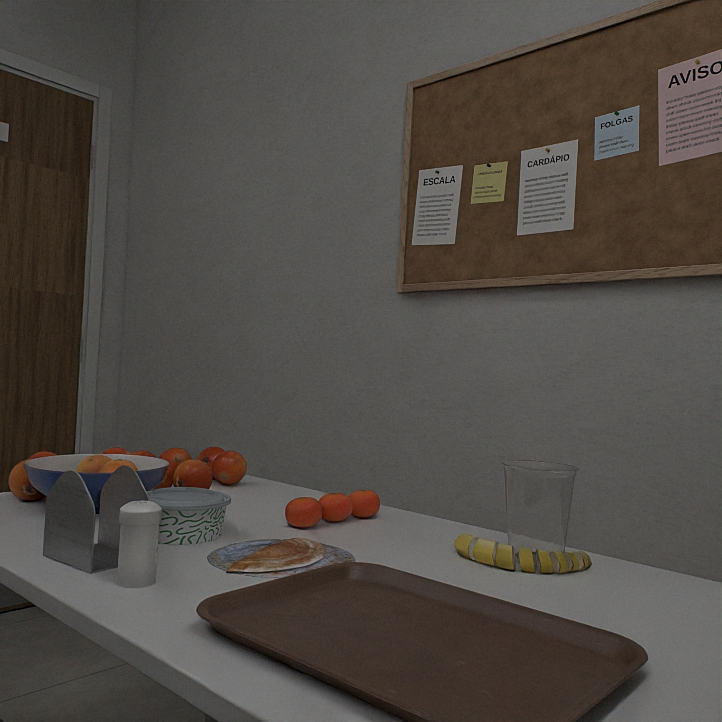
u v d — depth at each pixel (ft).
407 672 2.087
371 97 6.877
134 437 9.682
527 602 2.841
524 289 5.611
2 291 8.867
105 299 9.876
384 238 6.672
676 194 4.798
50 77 9.211
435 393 6.170
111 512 3.319
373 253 6.761
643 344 4.944
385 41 6.784
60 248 9.387
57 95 9.315
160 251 9.445
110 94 9.817
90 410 9.716
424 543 3.737
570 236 5.313
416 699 1.919
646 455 4.895
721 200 4.602
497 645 2.336
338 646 2.255
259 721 1.805
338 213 7.120
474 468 5.855
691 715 1.950
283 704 1.876
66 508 3.062
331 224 7.183
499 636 2.418
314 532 3.858
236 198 8.324
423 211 6.299
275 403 7.659
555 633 2.436
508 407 5.660
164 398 9.206
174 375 9.069
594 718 1.896
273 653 2.120
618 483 5.020
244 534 3.732
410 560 3.381
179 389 8.973
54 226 9.322
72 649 7.973
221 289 8.448
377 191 6.763
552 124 5.463
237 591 2.567
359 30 7.035
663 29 4.918
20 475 4.231
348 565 3.001
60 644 8.097
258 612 2.528
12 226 8.936
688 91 4.774
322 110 7.357
